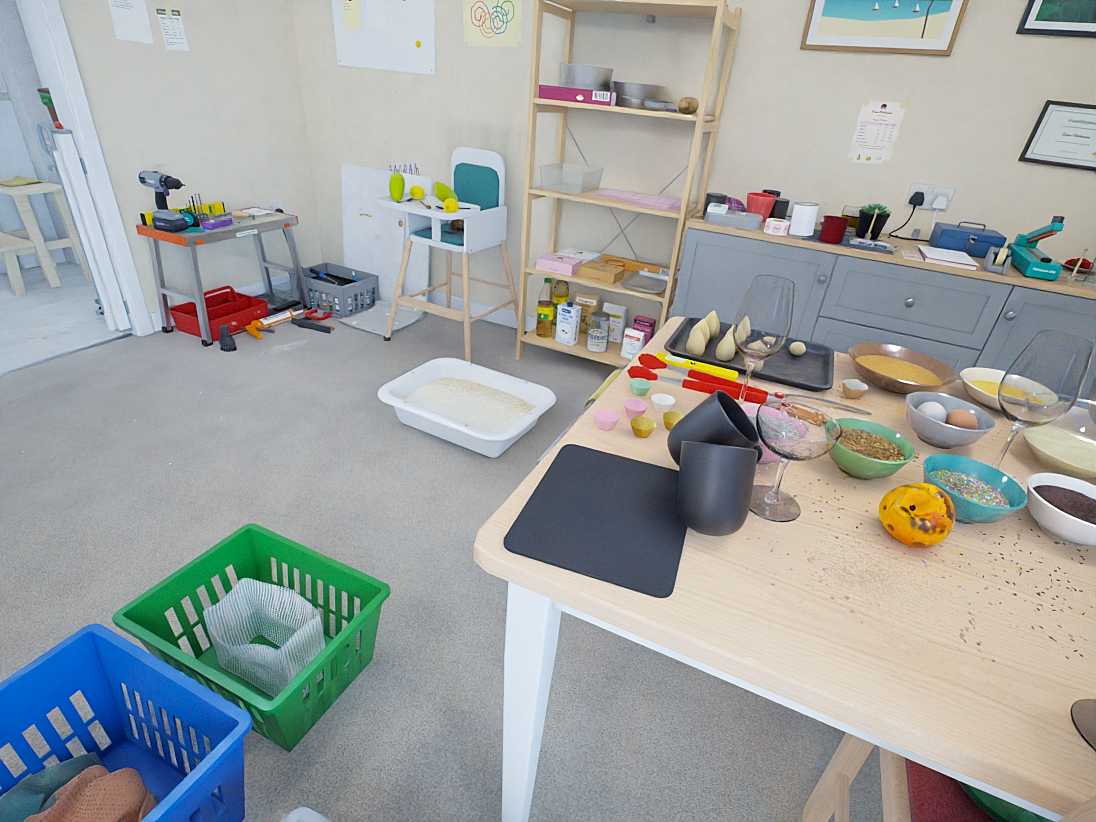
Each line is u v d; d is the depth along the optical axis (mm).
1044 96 1912
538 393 2269
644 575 608
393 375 2572
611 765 1176
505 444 2066
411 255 3193
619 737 1228
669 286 2354
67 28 2143
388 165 3080
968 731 490
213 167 2788
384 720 1216
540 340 2758
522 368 2749
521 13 2480
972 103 1995
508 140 2745
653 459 810
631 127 2491
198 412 2176
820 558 662
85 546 1559
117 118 2368
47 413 2085
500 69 2618
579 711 1270
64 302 2958
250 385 2385
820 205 2319
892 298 1956
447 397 2243
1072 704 522
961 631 586
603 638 1444
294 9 2918
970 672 543
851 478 812
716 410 721
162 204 2455
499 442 2014
